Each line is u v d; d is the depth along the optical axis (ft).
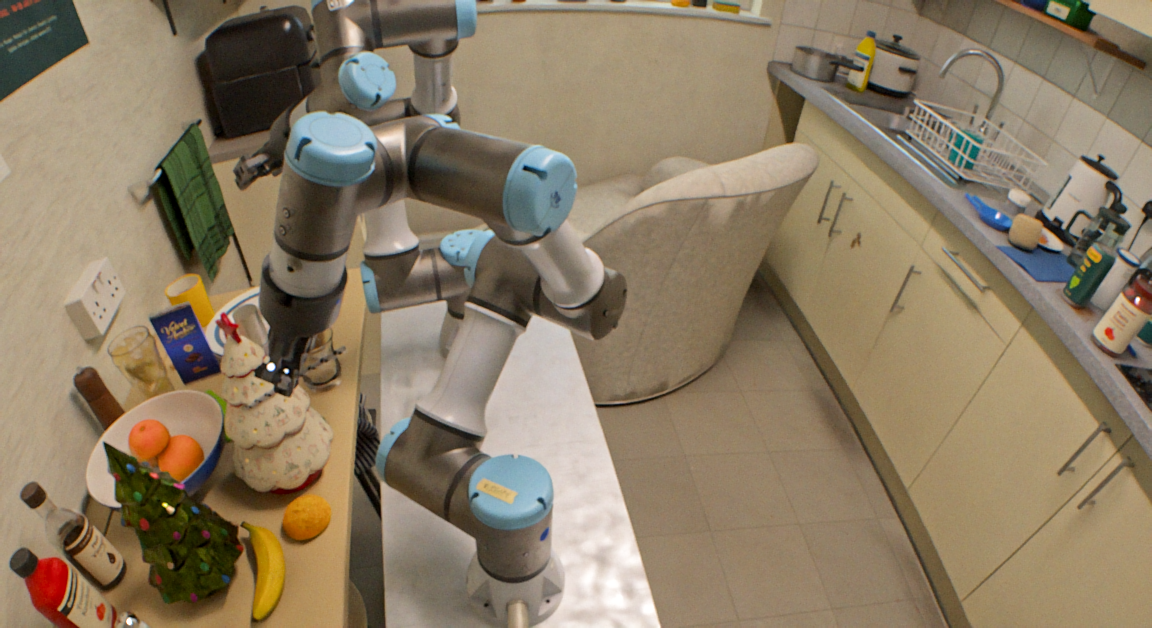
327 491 2.936
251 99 4.076
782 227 6.780
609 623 2.539
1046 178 4.258
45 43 2.027
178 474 2.778
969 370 4.295
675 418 6.537
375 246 2.638
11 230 2.126
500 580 2.322
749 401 6.703
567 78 5.901
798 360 7.107
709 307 5.648
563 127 6.489
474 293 1.947
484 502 1.982
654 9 5.098
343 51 1.558
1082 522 3.416
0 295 2.124
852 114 4.776
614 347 5.761
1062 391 3.376
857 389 6.035
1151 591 2.892
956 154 4.098
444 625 2.535
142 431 2.601
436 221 7.514
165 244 3.753
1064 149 3.915
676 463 6.225
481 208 1.237
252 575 2.713
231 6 4.368
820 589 5.534
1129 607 3.084
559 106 6.227
